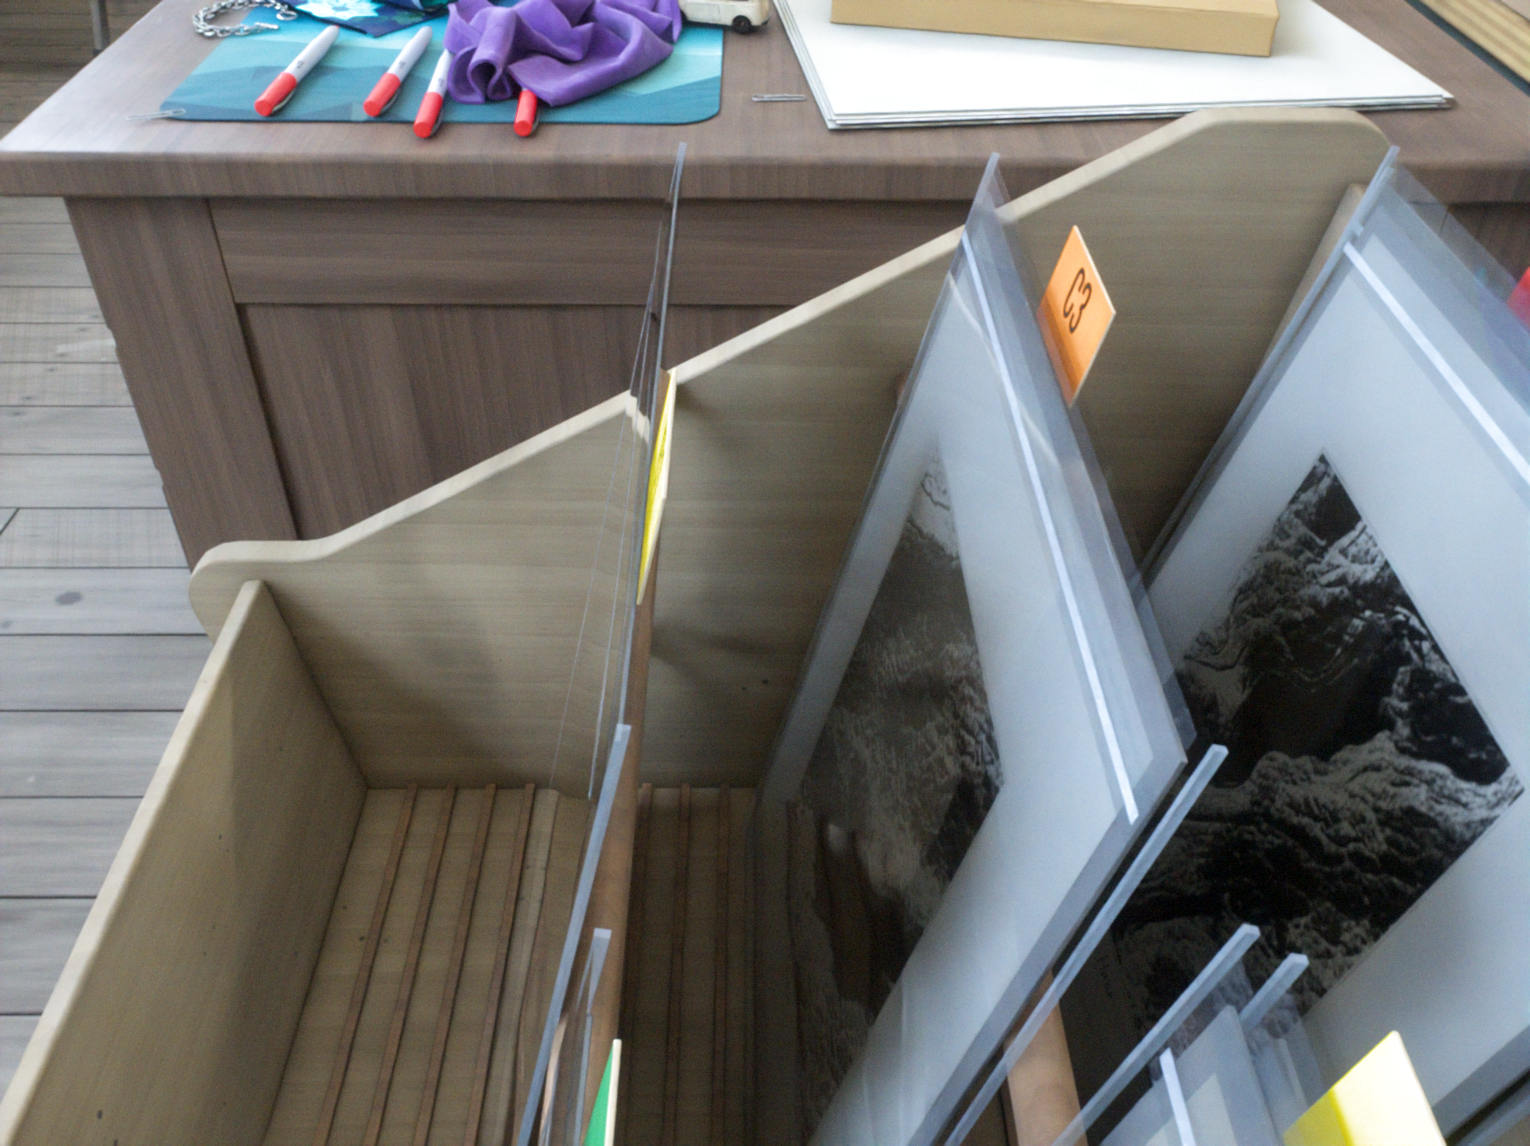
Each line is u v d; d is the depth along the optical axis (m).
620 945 0.387
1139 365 0.637
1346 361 0.540
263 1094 0.644
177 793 0.601
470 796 0.813
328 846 0.749
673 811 0.806
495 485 0.676
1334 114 0.570
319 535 0.910
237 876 0.645
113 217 0.759
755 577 0.717
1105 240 0.596
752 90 0.814
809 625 0.739
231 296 0.792
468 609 0.728
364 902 0.751
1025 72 0.822
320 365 0.827
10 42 3.623
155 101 0.787
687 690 0.769
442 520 0.690
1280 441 0.574
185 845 0.602
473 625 0.735
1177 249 0.600
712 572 0.714
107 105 0.781
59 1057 0.498
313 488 0.885
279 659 0.717
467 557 0.705
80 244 0.800
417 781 0.815
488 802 0.804
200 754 0.625
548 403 0.846
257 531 0.902
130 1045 0.543
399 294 0.792
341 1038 0.681
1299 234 0.596
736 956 0.726
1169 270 0.606
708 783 0.820
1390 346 0.514
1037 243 0.597
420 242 0.772
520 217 0.763
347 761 0.789
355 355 0.823
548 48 0.808
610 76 0.795
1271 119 0.564
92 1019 0.521
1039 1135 0.339
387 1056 0.673
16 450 2.088
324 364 0.826
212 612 0.727
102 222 0.761
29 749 1.594
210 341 0.810
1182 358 0.635
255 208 0.757
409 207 0.758
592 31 0.832
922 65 0.830
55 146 0.731
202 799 0.622
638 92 0.804
